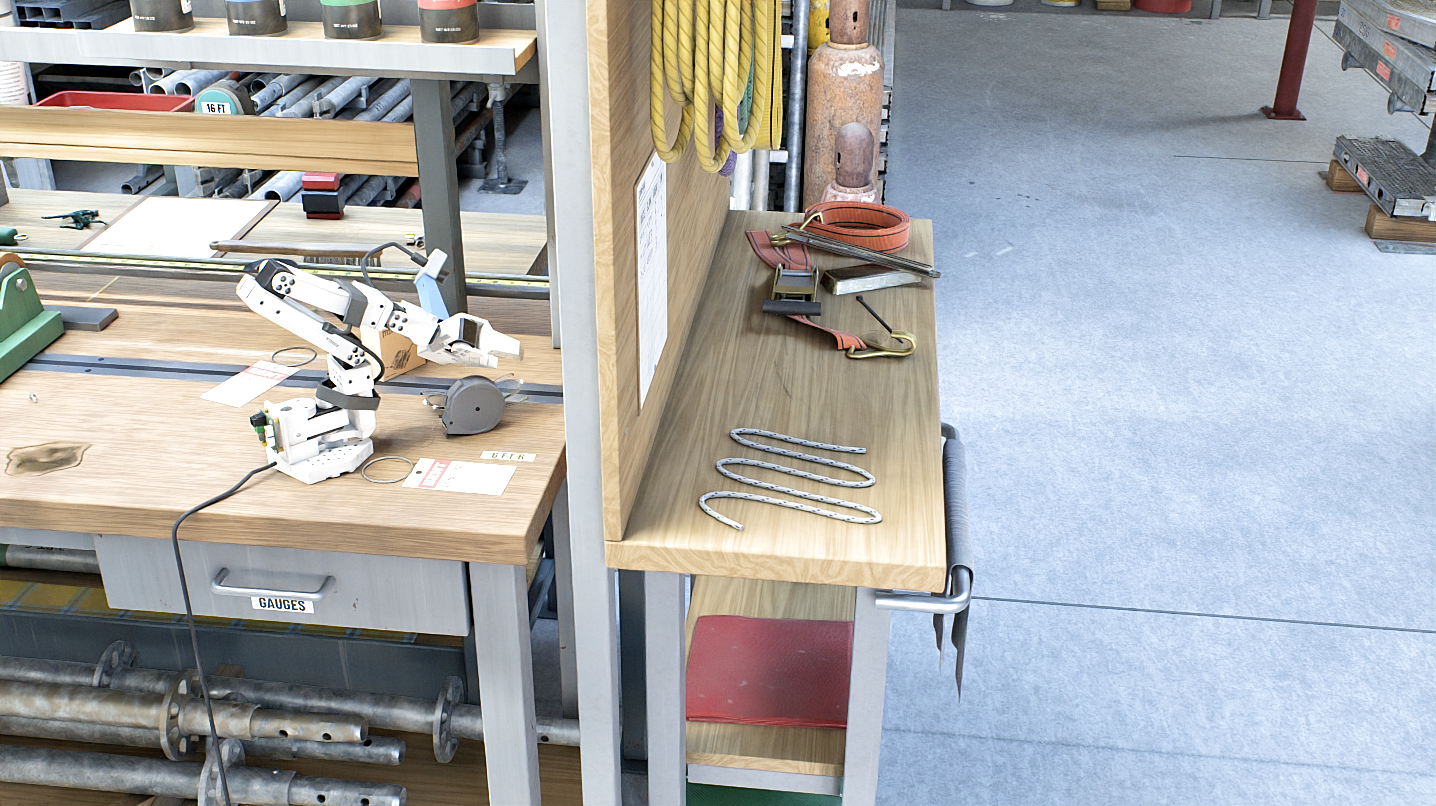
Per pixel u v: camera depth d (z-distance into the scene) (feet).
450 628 5.096
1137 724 8.207
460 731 6.643
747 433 5.528
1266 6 24.415
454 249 6.109
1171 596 9.336
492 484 5.036
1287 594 9.371
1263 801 7.664
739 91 4.451
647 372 5.126
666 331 5.548
